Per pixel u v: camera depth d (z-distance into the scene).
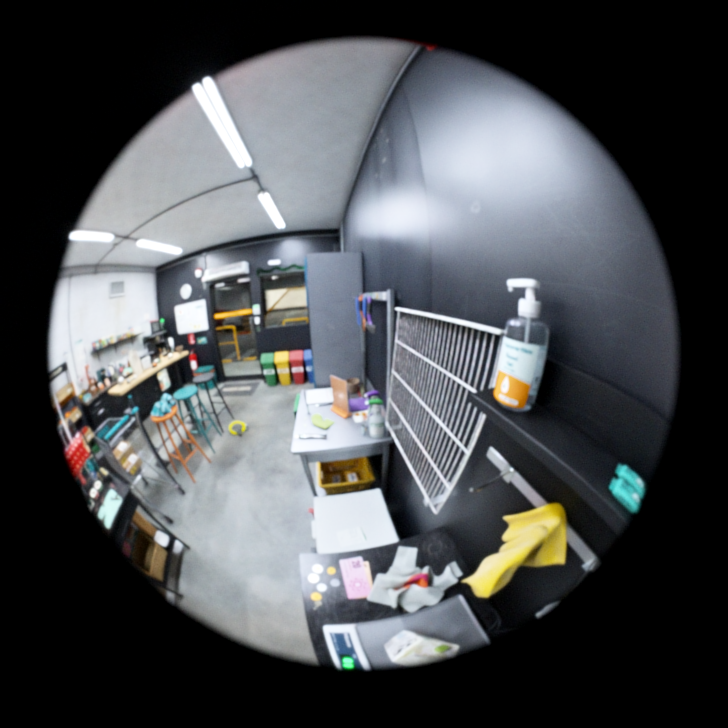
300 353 3.473
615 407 0.082
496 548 0.214
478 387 0.392
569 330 0.172
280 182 1.403
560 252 0.158
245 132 0.534
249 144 0.687
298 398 1.517
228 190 1.231
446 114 0.211
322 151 1.018
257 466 1.603
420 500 0.688
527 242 0.213
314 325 1.520
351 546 0.659
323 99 0.414
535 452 0.149
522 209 0.195
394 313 0.896
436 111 0.231
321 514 0.852
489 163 0.208
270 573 0.588
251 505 1.141
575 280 0.146
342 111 0.556
